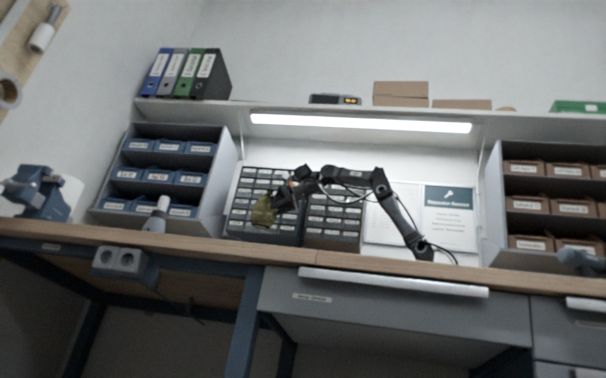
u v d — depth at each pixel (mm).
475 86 2198
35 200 1263
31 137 1563
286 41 2558
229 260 1156
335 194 1836
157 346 1780
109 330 1843
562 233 1665
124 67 2068
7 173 1476
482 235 1812
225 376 1016
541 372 911
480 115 1807
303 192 1668
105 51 1924
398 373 1602
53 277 1553
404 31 2460
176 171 2097
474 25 2405
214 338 1762
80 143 1814
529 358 957
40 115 1595
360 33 2502
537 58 2229
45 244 1280
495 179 1722
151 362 1751
